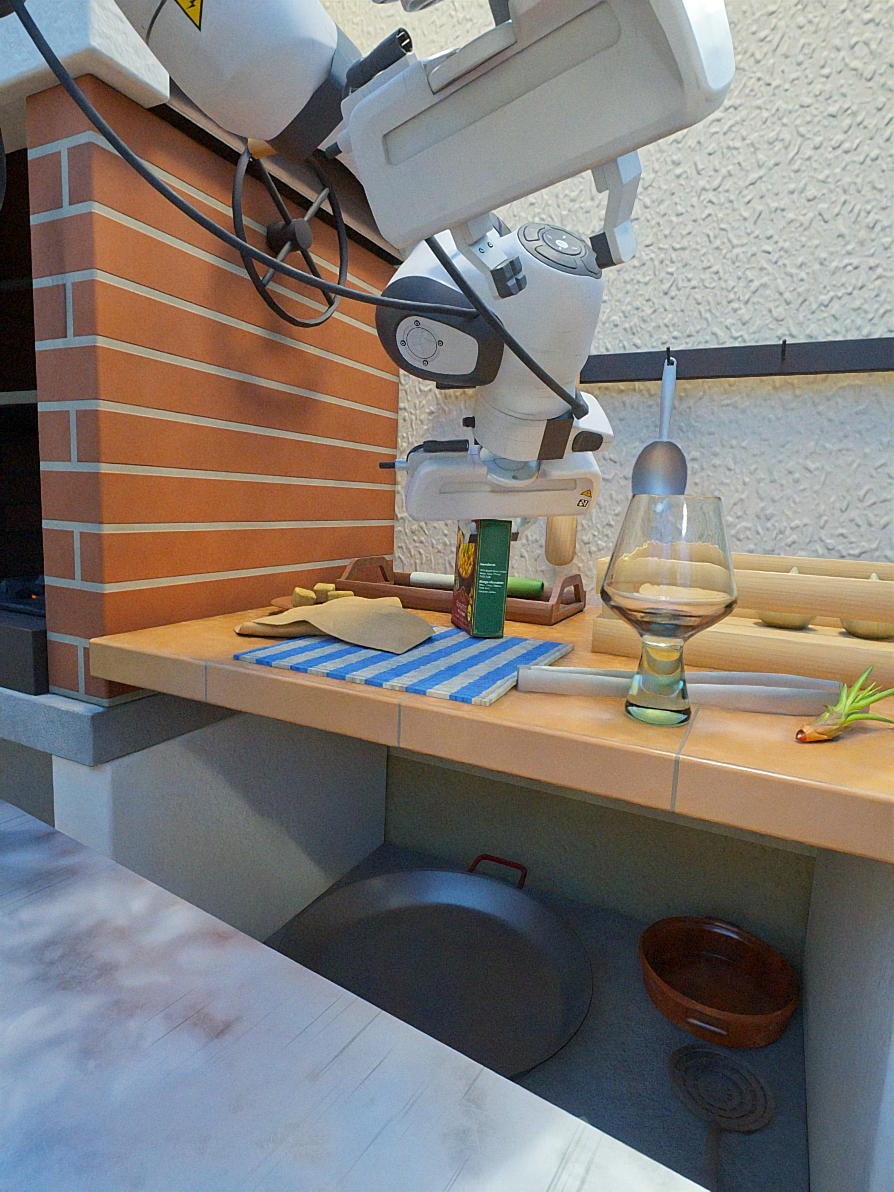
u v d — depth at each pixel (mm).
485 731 488
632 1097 751
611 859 1099
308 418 962
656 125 283
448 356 540
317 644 682
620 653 707
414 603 948
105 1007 342
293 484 947
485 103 321
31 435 1360
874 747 458
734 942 971
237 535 859
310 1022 338
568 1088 759
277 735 971
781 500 933
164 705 781
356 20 1151
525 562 1114
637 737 458
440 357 543
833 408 893
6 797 1425
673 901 1060
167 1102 290
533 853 1162
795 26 869
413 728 516
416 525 1200
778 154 892
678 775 428
